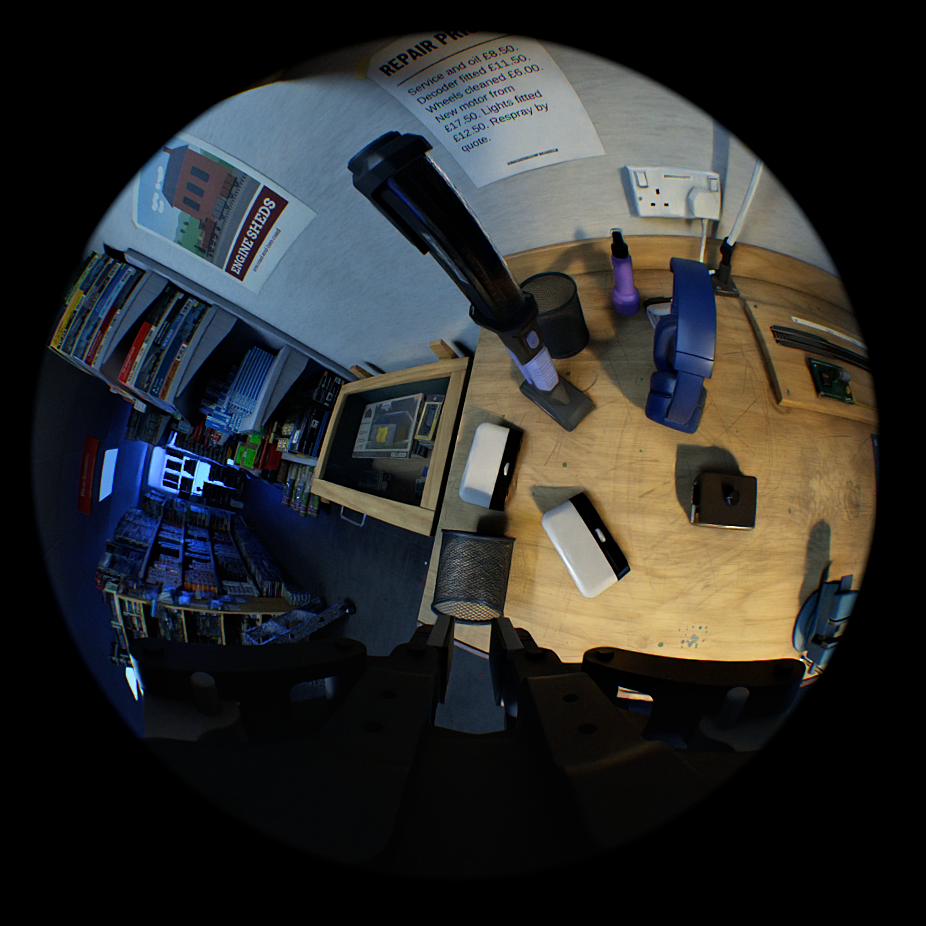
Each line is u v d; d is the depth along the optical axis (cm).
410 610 134.8
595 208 23.7
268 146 12.1
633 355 29.1
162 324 38.4
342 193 27.0
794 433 12.5
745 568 14.4
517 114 11.4
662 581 20.5
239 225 28.3
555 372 27.3
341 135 14.8
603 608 23.4
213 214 21.9
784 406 13.9
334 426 90.7
